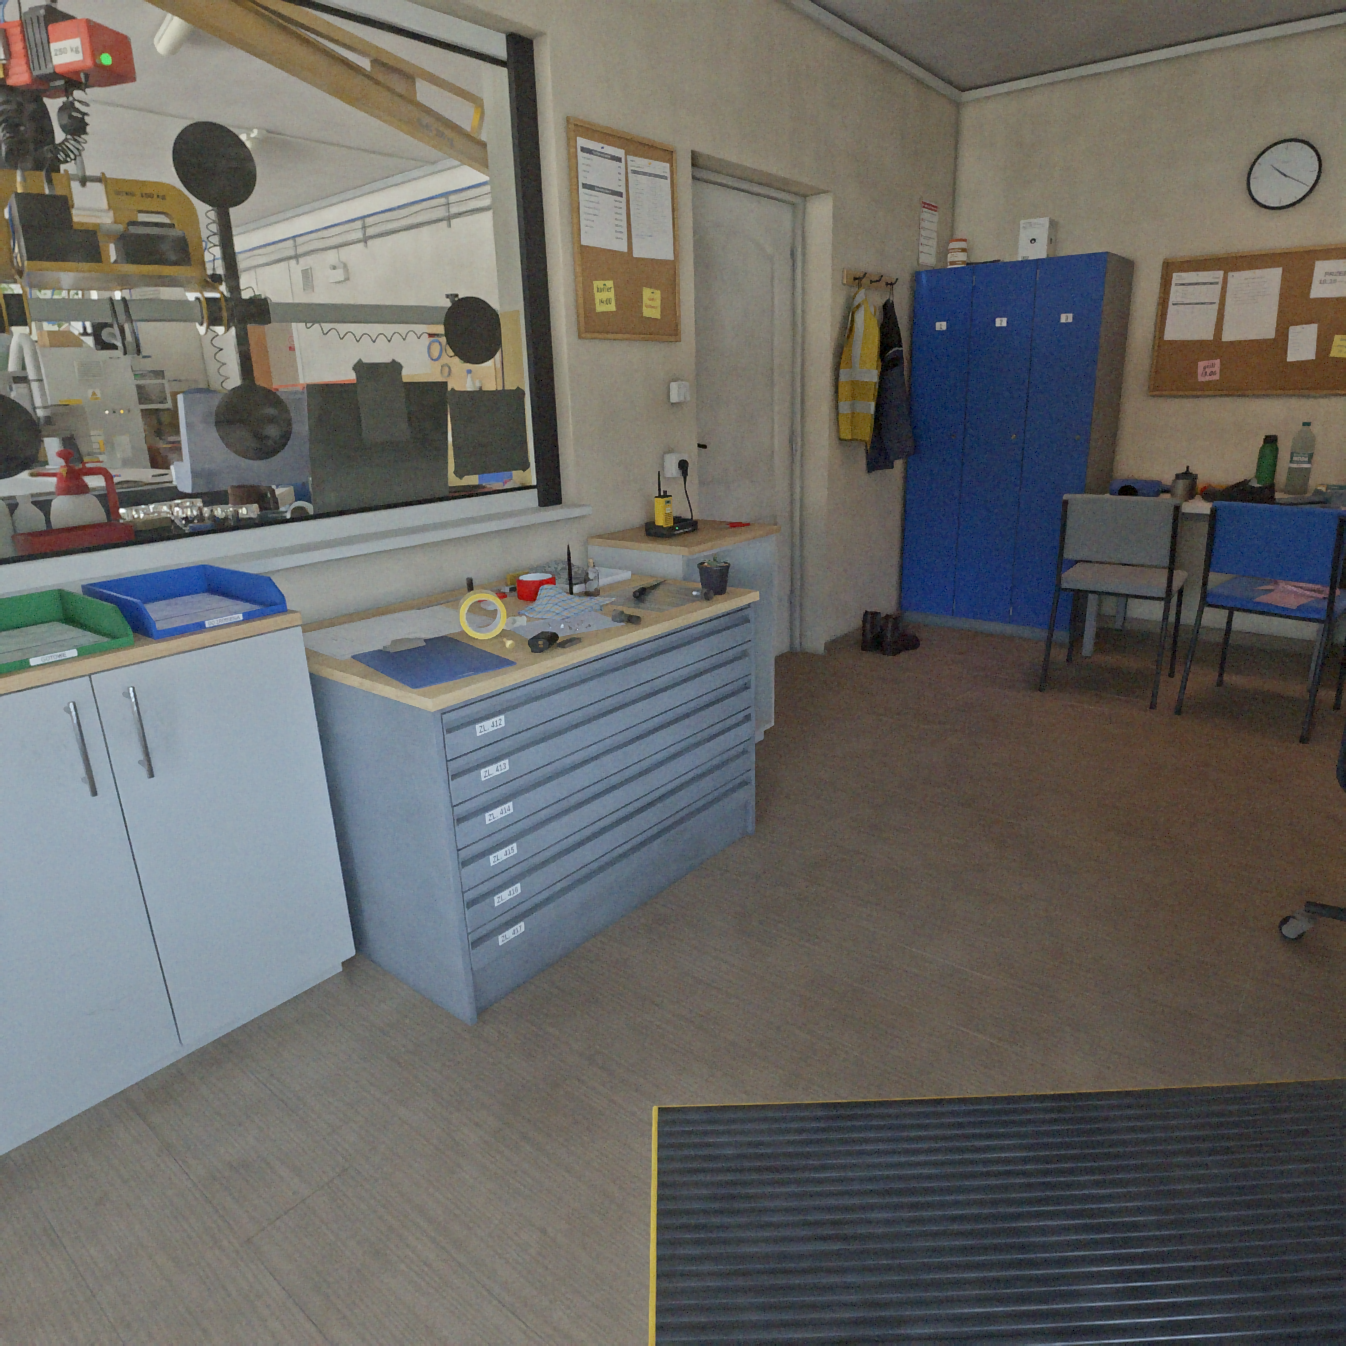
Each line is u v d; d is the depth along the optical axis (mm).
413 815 1764
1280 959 1949
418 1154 1525
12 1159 1522
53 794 1457
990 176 4472
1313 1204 664
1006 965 1975
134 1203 1434
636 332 2927
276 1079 1706
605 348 2847
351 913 2065
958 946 2050
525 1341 1207
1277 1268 616
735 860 2466
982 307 4196
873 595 4641
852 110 3721
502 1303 1263
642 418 3039
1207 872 2313
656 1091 1653
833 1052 1735
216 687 1642
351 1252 1345
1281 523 3037
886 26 3606
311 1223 1396
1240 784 2806
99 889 1538
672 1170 725
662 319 3013
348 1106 1635
